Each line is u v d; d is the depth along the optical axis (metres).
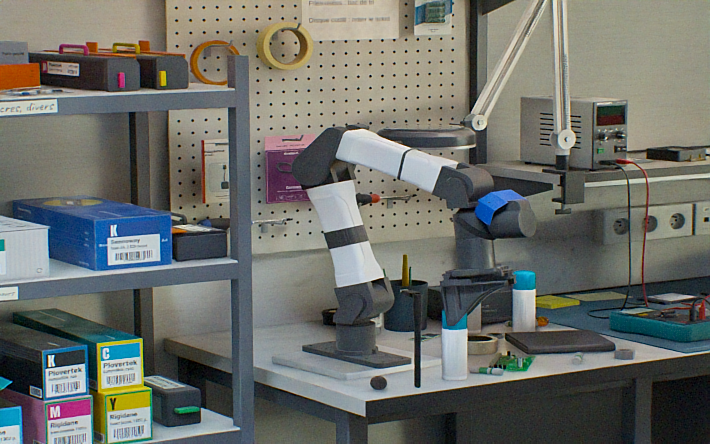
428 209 3.716
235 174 3.090
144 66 3.053
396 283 3.570
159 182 3.427
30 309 3.332
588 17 3.879
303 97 3.534
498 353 3.321
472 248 3.064
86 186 3.354
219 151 3.422
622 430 3.377
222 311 3.533
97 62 2.993
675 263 4.096
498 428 3.865
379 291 3.192
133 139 3.357
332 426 3.696
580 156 3.622
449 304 3.079
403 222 3.690
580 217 3.942
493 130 3.795
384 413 2.985
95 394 3.051
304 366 3.184
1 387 2.936
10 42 3.055
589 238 3.963
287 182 3.493
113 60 2.976
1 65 3.051
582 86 3.896
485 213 3.042
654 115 4.006
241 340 3.136
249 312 3.136
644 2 3.949
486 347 3.308
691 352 3.321
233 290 3.133
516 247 3.867
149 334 3.418
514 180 3.675
